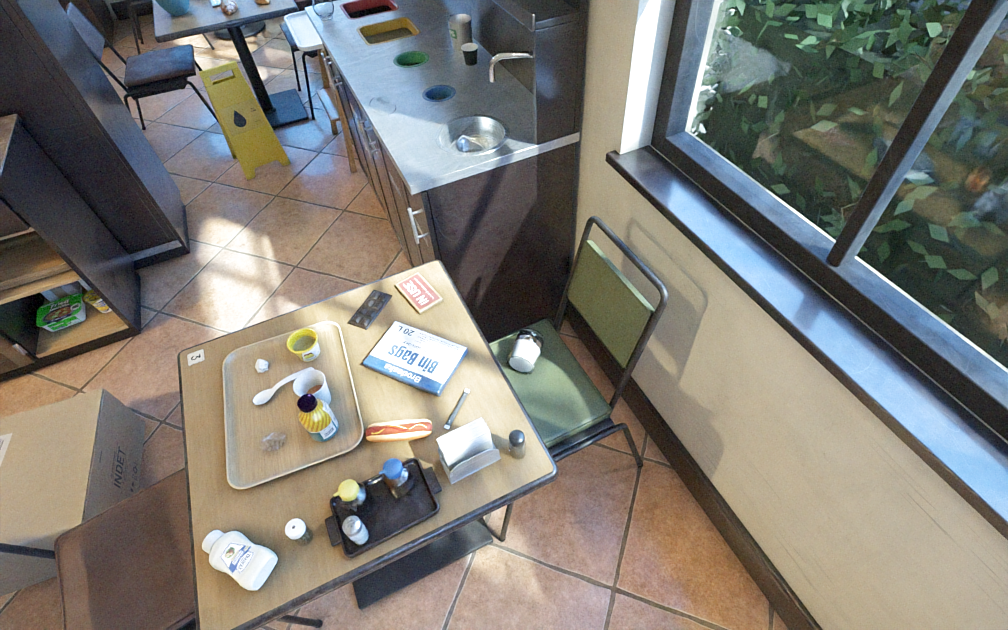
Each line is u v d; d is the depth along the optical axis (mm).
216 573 1032
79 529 1355
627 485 1833
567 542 1721
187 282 2587
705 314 1383
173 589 1247
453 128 1712
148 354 2307
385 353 1333
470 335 1383
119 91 3934
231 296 2511
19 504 1623
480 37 2022
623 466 1878
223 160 3269
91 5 4251
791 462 1279
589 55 1442
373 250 2673
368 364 1314
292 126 3492
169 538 1325
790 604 1480
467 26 1968
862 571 1188
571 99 1527
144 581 1264
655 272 1536
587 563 1677
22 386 2228
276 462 1173
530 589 1637
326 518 1075
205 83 2794
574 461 1899
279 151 3142
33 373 2272
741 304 1237
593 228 1801
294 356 1361
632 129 1436
